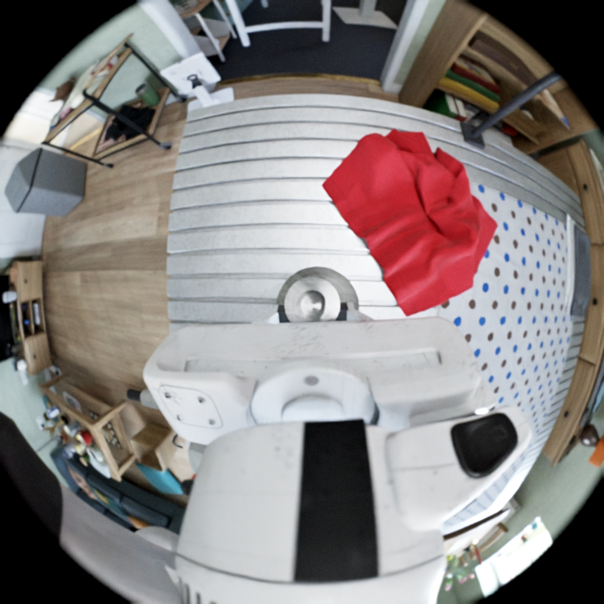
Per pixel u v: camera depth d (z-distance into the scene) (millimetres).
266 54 933
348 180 379
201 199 397
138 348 1238
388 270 373
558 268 372
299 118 367
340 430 56
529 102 397
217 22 605
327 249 413
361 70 939
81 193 1071
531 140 602
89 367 1298
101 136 851
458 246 336
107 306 1213
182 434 116
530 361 412
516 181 353
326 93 987
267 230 401
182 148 381
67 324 1263
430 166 327
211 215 400
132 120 822
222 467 52
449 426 61
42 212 825
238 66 956
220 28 691
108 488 1092
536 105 380
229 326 159
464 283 383
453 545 550
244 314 423
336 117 364
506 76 348
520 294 392
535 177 342
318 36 881
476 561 550
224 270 413
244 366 126
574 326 389
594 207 298
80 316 1241
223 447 59
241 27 668
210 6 406
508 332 405
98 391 1324
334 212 392
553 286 381
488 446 50
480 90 479
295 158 392
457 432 57
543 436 450
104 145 850
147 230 1137
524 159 337
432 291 400
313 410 106
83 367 1305
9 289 730
